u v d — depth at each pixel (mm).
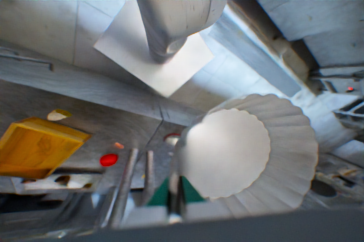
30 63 392
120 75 921
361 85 1059
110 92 445
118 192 265
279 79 1305
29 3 602
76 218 961
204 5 108
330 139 2979
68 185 487
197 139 92
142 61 369
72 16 663
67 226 890
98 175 487
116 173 509
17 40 678
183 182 71
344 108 2064
